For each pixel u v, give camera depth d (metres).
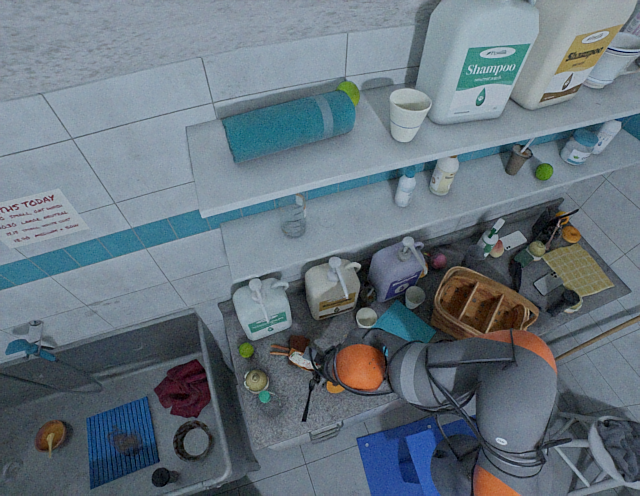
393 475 1.783
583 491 1.615
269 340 1.334
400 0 0.651
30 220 0.753
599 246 1.537
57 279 0.941
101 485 1.305
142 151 0.727
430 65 0.658
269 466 1.827
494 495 0.719
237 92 0.697
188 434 1.428
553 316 1.361
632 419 1.589
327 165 0.640
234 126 0.585
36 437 1.367
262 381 1.184
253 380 1.171
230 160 0.650
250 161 0.648
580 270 1.491
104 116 0.633
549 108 0.764
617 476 1.399
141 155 0.733
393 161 0.646
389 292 1.352
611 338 1.589
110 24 0.524
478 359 0.595
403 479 1.758
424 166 1.102
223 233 0.977
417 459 1.134
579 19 0.589
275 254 0.936
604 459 1.435
